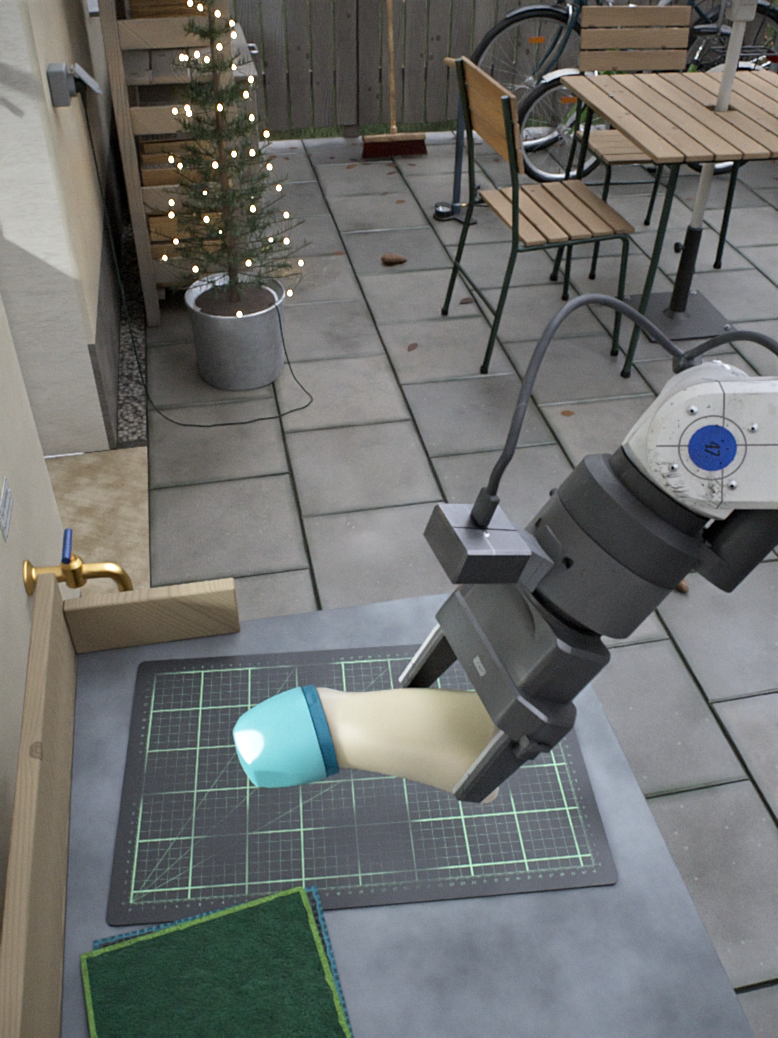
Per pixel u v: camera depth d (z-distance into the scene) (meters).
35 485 1.527
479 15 4.597
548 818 0.886
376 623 1.078
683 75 3.260
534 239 2.874
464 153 4.717
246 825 0.876
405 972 0.776
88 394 2.642
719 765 1.962
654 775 1.942
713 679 2.140
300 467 2.720
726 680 2.138
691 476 0.475
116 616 1.010
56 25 2.469
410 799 0.900
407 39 4.602
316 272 3.672
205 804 0.892
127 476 2.677
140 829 0.870
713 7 4.790
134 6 2.985
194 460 2.738
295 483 2.664
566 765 0.932
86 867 0.843
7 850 1.091
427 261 3.761
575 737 0.958
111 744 0.945
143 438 2.820
